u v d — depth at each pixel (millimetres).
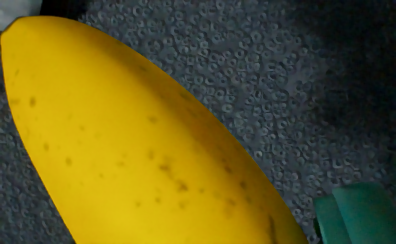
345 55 186
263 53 191
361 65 186
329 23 186
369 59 185
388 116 186
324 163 192
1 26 181
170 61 197
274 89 192
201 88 196
